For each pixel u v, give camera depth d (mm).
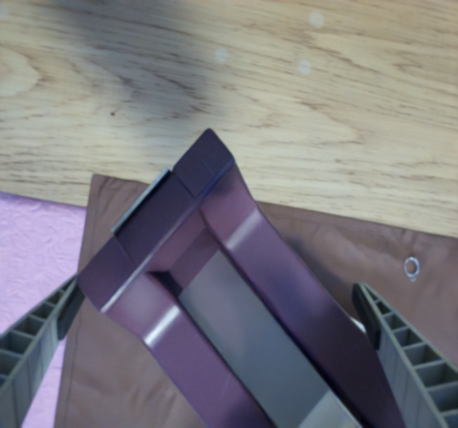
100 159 429
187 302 218
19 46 443
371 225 440
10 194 414
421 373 140
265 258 208
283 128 452
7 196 414
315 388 212
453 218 450
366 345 190
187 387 202
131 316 190
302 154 448
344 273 428
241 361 214
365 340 191
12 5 451
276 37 471
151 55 454
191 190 180
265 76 461
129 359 395
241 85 456
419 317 426
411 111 468
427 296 431
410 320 425
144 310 194
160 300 198
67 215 415
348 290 425
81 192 421
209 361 203
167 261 204
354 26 482
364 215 442
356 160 452
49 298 172
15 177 418
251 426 196
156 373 395
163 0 467
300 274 207
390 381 154
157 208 179
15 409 129
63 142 429
